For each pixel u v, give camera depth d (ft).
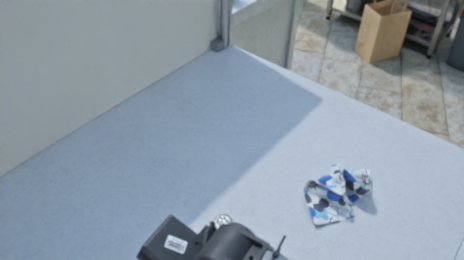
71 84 3.818
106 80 4.127
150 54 4.453
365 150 4.004
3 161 3.582
